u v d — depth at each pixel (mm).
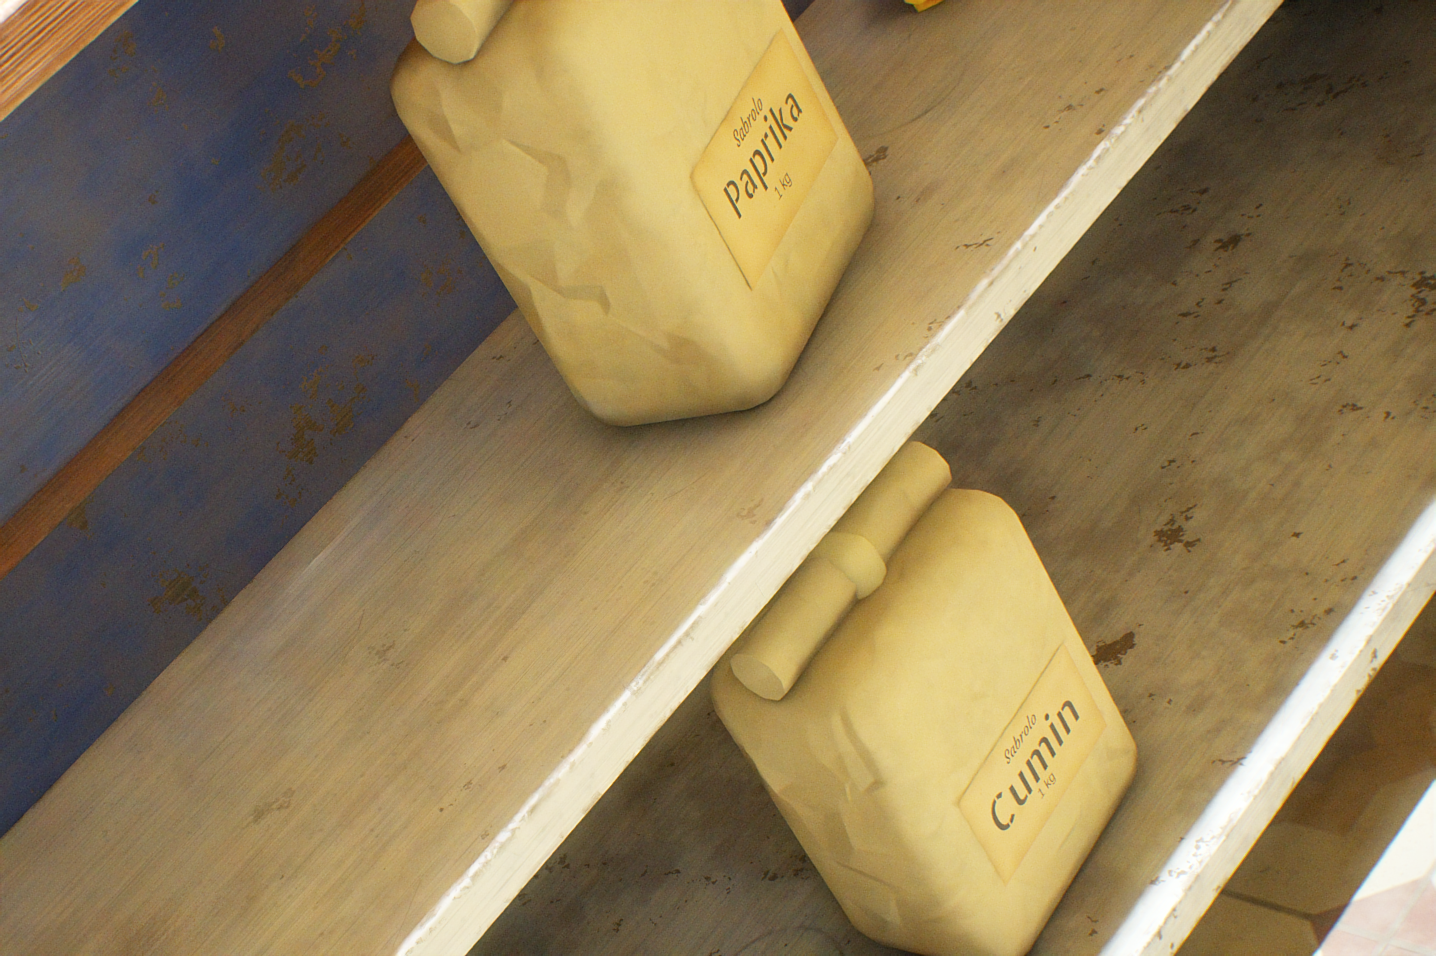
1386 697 1148
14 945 863
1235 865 1007
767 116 861
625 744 790
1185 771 1036
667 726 1244
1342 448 1139
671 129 816
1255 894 1100
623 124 800
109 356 923
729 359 850
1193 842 1004
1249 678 1058
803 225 876
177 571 1265
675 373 864
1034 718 979
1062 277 1367
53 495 933
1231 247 1305
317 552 964
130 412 948
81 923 851
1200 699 1064
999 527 958
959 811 951
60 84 894
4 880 899
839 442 833
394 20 978
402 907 764
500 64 797
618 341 864
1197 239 1327
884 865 978
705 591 808
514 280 866
